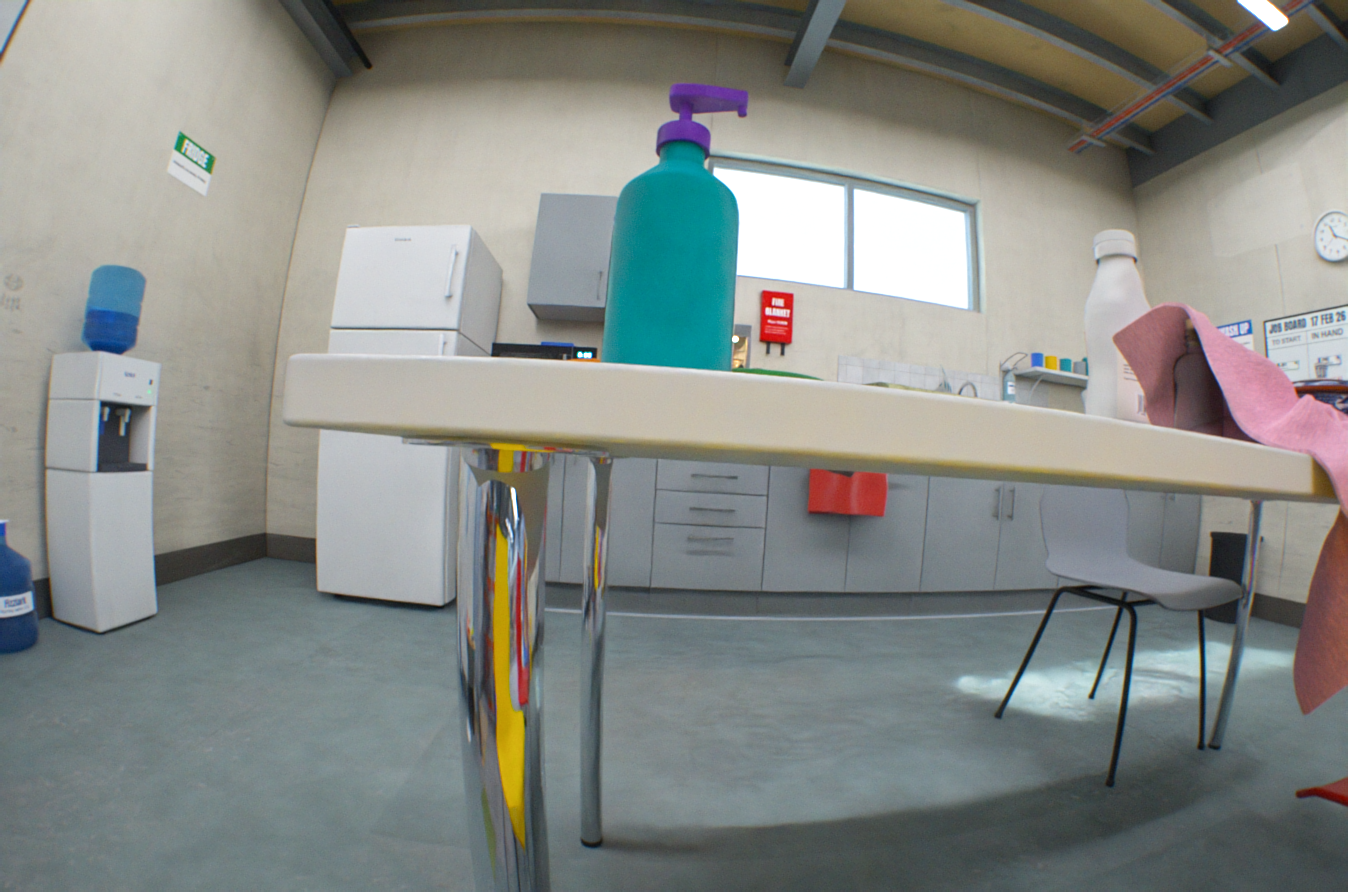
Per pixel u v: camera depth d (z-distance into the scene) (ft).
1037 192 10.718
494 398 0.557
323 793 2.881
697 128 0.980
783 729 4.733
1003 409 0.620
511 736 0.731
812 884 2.649
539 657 0.774
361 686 4.624
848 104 10.176
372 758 3.457
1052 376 10.248
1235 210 8.055
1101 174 10.959
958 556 8.631
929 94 10.385
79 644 3.646
